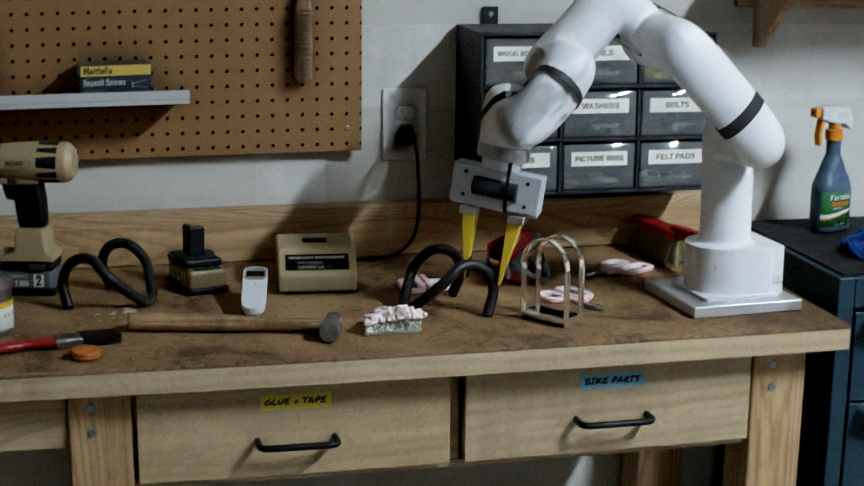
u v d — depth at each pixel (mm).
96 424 2127
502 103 2232
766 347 2285
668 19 2225
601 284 2540
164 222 2622
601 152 2640
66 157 2389
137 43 2563
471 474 2897
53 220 2577
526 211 2283
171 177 2649
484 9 2706
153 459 2151
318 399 2187
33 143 2401
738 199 2376
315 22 2625
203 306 2382
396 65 2698
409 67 2704
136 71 2497
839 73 2897
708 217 2396
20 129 2547
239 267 2629
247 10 2594
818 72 2886
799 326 2302
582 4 2258
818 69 2885
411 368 2162
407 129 2707
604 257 2727
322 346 2182
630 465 2889
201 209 2649
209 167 2661
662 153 2667
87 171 2613
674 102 2652
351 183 2725
